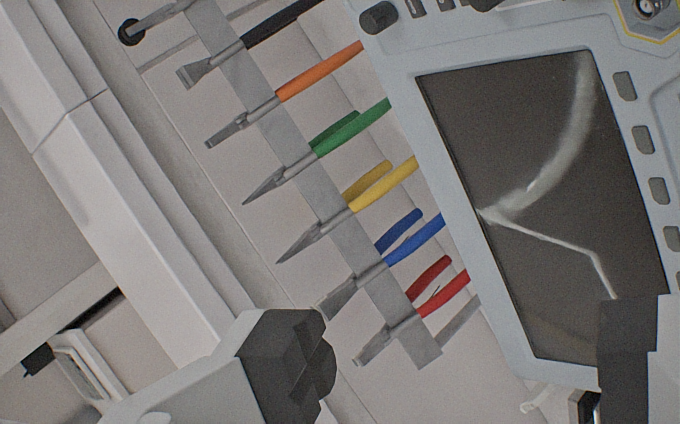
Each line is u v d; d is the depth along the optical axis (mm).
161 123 579
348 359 630
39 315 2225
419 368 594
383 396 641
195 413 134
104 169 533
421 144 438
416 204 683
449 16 373
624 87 318
